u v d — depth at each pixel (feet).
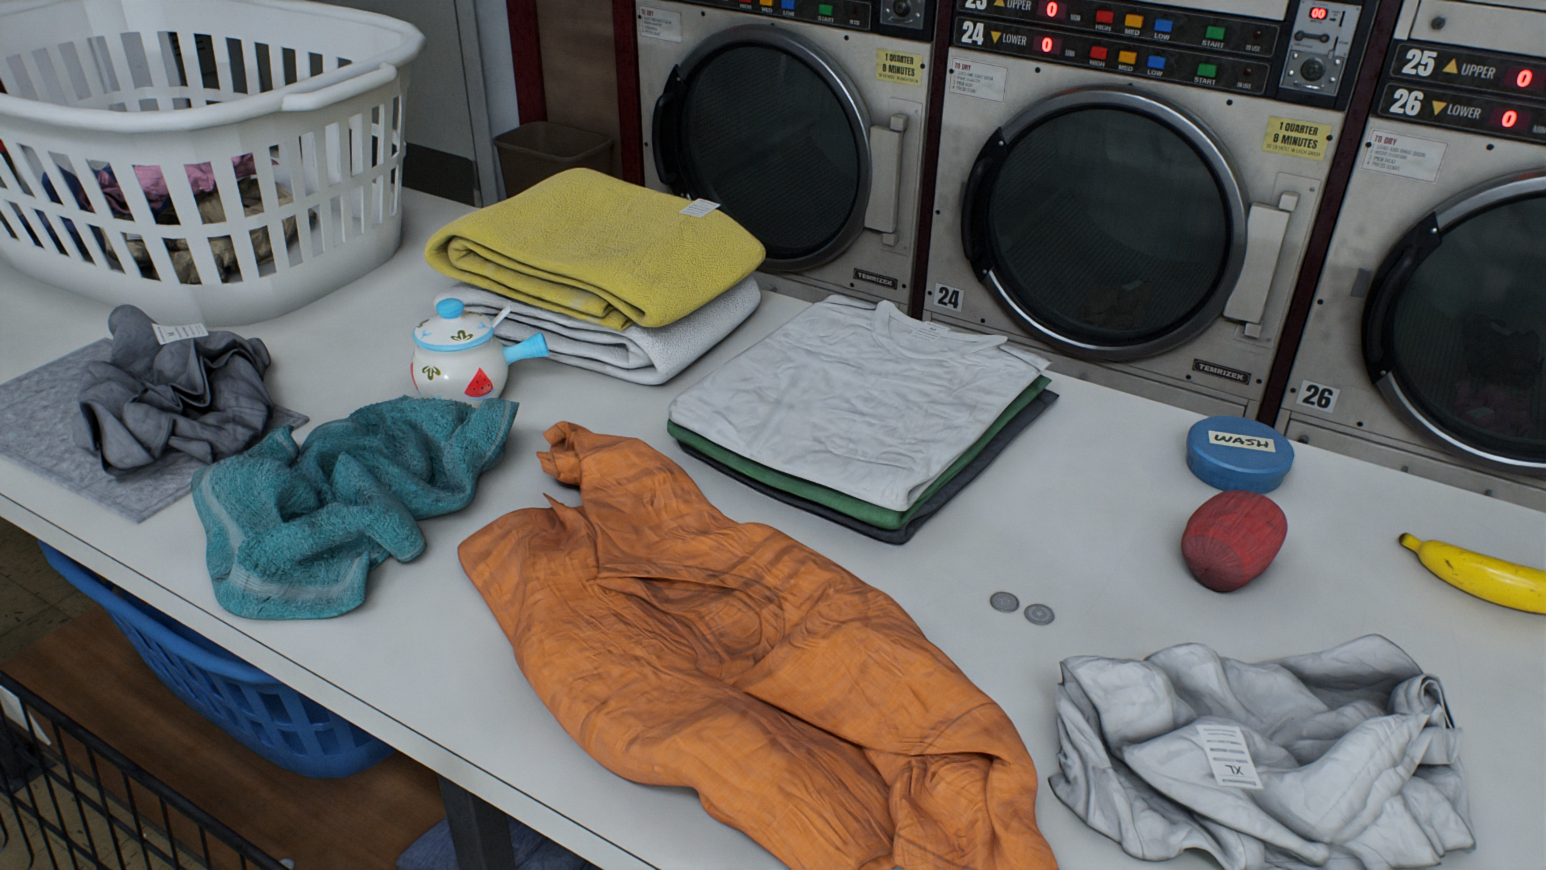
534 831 4.768
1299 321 7.838
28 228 4.921
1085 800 2.493
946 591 3.150
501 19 10.360
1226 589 3.117
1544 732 2.748
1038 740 2.709
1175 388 8.509
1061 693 2.654
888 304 4.273
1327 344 7.773
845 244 9.300
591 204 4.373
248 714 4.872
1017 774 2.362
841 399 3.700
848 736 2.553
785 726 2.571
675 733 2.445
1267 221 7.471
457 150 11.430
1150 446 3.765
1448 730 2.415
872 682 2.615
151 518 3.372
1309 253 7.591
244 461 3.207
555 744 2.679
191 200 3.964
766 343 3.974
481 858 3.275
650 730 2.477
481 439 3.414
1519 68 6.460
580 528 3.074
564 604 2.843
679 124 9.658
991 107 8.237
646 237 4.132
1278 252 7.532
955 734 2.427
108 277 4.361
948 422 3.572
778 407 3.633
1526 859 2.447
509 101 10.787
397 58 4.334
